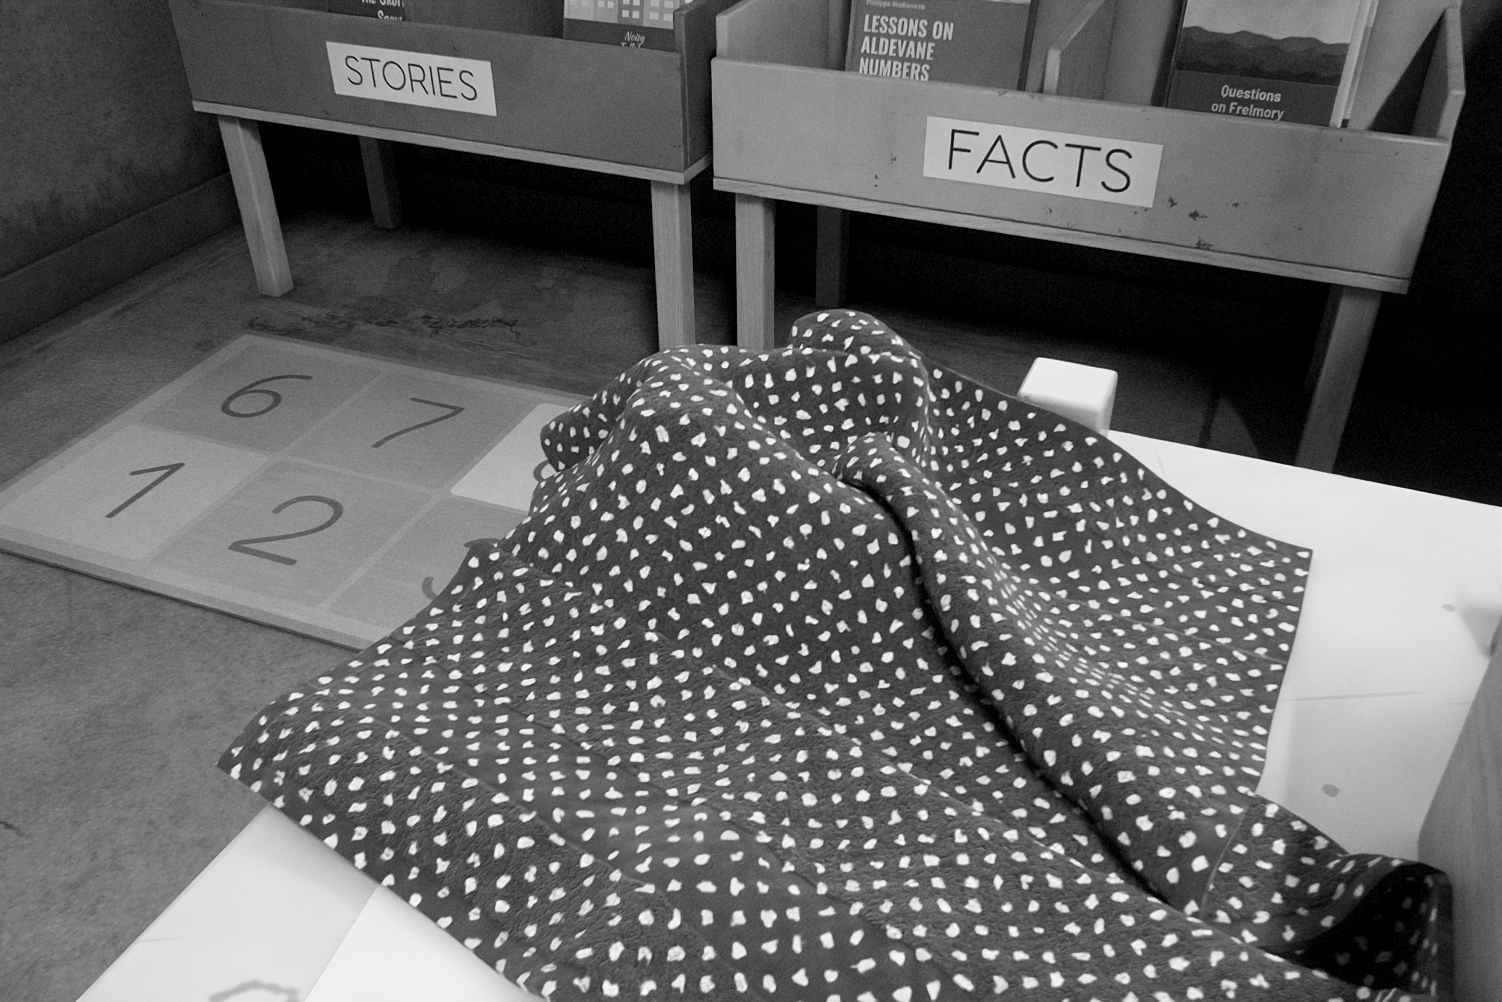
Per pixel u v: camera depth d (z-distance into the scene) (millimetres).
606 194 2174
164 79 2128
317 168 2383
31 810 1183
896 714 501
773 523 525
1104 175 1420
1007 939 400
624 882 413
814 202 1579
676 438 529
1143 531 584
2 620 1409
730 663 517
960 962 390
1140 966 389
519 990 404
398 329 1978
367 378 1839
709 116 1665
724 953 399
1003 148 1450
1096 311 1920
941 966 388
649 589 528
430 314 2019
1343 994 372
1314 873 423
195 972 413
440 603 544
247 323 1999
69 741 1256
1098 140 1403
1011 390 1806
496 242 2250
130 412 1766
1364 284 1371
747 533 526
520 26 1917
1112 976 387
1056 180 1445
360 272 2152
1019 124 1429
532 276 2132
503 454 1668
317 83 1790
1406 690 515
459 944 418
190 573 1466
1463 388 1766
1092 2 1555
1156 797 432
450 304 2048
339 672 510
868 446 551
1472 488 1594
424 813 446
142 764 1230
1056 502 578
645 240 2176
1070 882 421
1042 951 397
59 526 1544
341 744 469
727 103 1557
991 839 434
